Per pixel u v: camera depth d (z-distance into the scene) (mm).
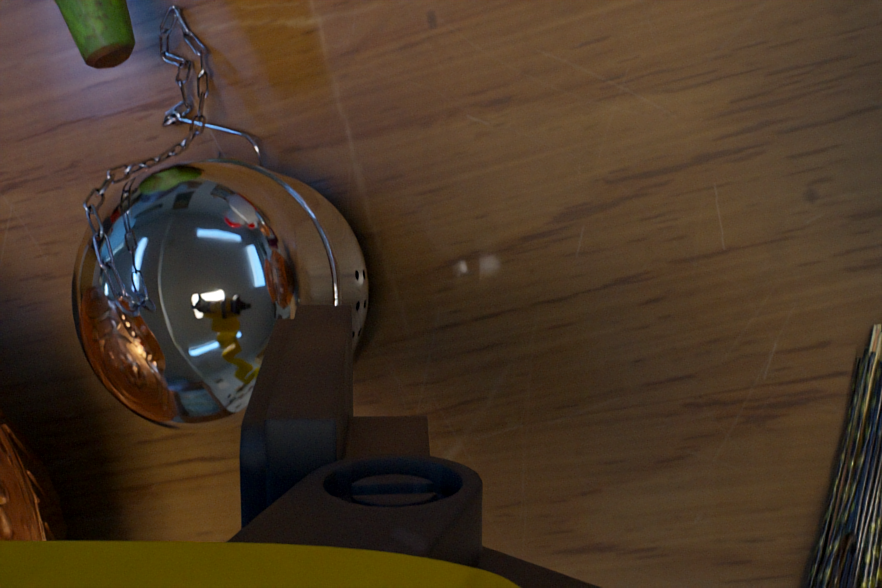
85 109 336
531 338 295
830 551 265
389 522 93
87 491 343
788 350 275
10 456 288
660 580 288
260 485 107
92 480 342
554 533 296
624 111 284
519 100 293
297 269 264
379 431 129
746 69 274
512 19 293
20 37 342
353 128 309
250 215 262
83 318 272
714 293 280
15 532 277
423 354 305
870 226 267
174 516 333
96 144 336
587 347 291
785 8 271
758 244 276
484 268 299
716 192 278
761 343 277
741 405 279
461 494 98
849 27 266
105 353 269
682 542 285
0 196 348
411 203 304
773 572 278
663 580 287
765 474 278
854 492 264
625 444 289
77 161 338
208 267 259
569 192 290
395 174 305
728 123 276
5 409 351
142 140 330
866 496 260
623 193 286
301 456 106
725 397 280
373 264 309
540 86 291
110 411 339
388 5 303
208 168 269
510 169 295
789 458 276
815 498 274
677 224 282
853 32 266
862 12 265
